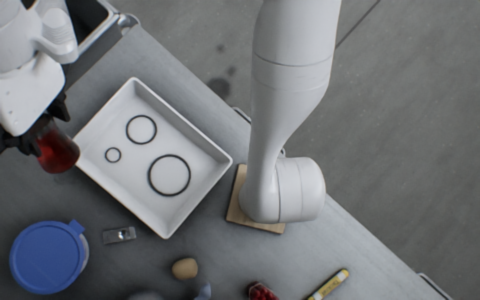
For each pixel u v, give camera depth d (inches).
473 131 77.82
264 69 20.85
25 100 21.60
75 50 19.57
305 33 19.31
